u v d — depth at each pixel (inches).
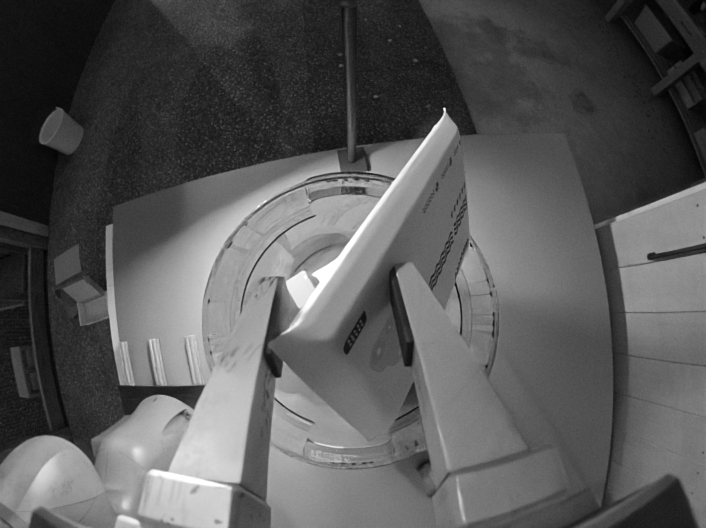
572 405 23.20
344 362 3.27
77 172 62.41
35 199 54.51
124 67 67.25
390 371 4.38
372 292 3.50
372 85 64.01
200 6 70.10
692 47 39.38
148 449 15.87
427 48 65.87
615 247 26.76
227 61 65.74
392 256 3.79
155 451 16.25
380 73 64.55
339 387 3.57
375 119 62.72
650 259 20.30
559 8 71.00
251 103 63.61
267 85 64.27
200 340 24.30
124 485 12.71
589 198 60.56
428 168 4.72
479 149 26.49
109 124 64.18
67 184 62.01
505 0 70.16
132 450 14.87
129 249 25.39
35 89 47.67
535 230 25.47
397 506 22.19
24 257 58.57
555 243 25.30
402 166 26.22
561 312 24.45
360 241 3.69
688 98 56.31
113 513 9.87
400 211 4.07
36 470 6.70
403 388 5.05
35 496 5.59
